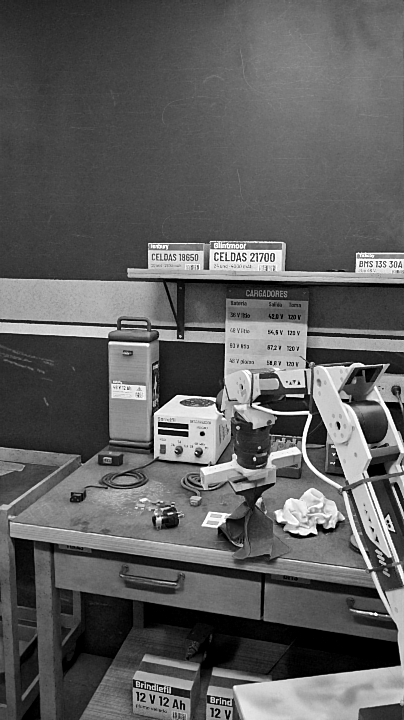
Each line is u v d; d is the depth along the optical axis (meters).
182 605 1.182
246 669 1.728
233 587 1.148
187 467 1.524
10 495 1.676
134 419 1.616
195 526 1.190
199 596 1.169
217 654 1.792
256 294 1.697
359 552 1.084
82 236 1.822
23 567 2.086
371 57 1.542
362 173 1.595
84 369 1.897
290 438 1.633
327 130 1.598
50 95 1.771
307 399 1.735
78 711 1.817
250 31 1.603
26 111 1.799
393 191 1.583
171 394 1.838
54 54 1.747
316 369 0.766
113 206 1.782
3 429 2.010
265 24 1.591
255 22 1.596
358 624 1.097
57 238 1.844
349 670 1.730
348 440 0.724
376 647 1.813
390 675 0.786
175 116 1.691
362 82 1.557
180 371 1.818
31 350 1.932
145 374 1.585
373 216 1.606
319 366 0.761
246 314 1.714
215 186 1.697
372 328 1.656
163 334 1.811
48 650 1.282
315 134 1.607
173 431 1.533
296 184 1.641
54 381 1.931
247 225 1.693
